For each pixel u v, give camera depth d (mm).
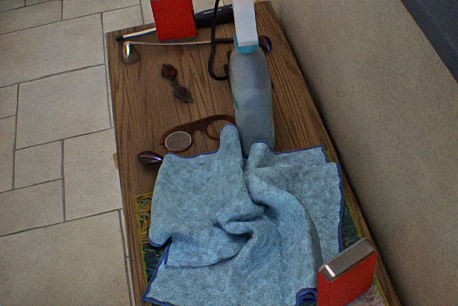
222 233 747
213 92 966
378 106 685
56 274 1637
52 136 1993
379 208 772
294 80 981
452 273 571
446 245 572
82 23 2414
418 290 685
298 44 1037
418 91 559
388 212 737
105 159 1920
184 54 1031
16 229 1739
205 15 1068
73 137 1990
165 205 768
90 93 2130
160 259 755
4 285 1611
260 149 822
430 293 646
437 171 556
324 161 859
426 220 612
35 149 1954
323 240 770
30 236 1723
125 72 1003
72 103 2098
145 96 963
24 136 1996
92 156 1930
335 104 878
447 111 505
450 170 526
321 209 800
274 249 752
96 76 2191
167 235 741
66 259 1670
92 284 1616
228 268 744
